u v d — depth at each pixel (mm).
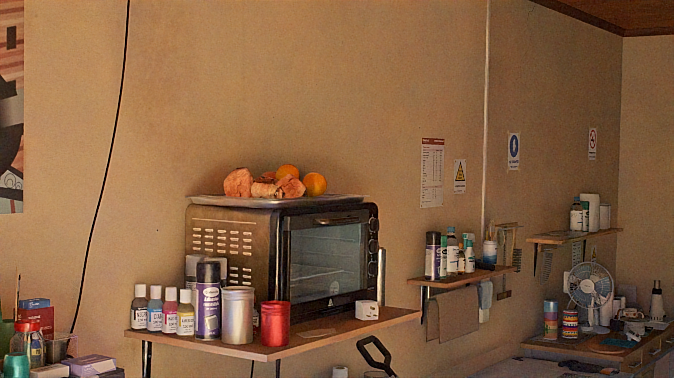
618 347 4714
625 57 6175
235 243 2525
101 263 2400
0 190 2095
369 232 2829
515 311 4781
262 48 2930
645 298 6139
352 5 3364
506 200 4626
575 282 5559
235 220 2523
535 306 5018
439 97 3970
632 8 5285
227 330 2317
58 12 2253
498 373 4338
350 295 2709
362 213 2748
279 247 2446
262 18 2924
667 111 6033
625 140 6189
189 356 2697
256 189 2475
